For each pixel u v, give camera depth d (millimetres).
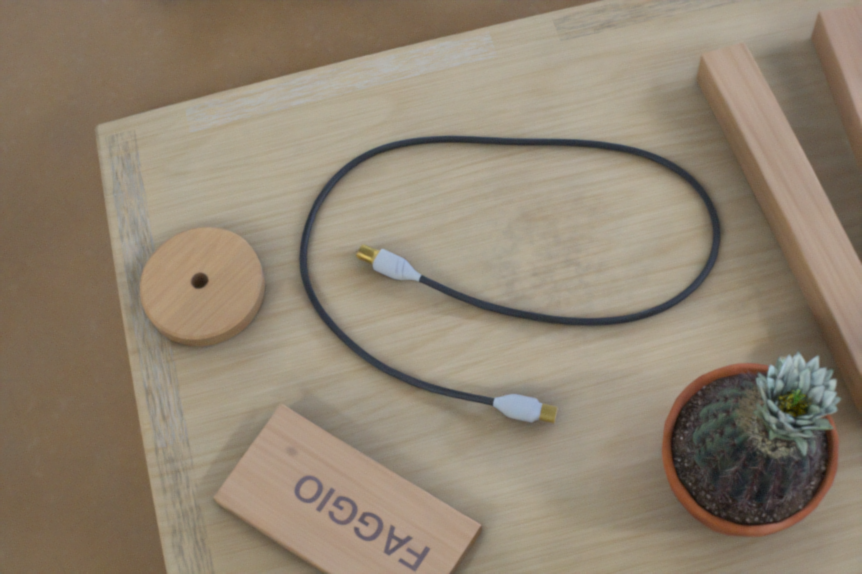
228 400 860
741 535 745
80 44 1940
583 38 963
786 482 719
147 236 917
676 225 893
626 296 873
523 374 854
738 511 742
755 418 652
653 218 896
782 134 879
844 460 814
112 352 1718
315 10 1933
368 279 891
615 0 977
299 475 819
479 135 933
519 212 905
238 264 884
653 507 810
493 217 905
